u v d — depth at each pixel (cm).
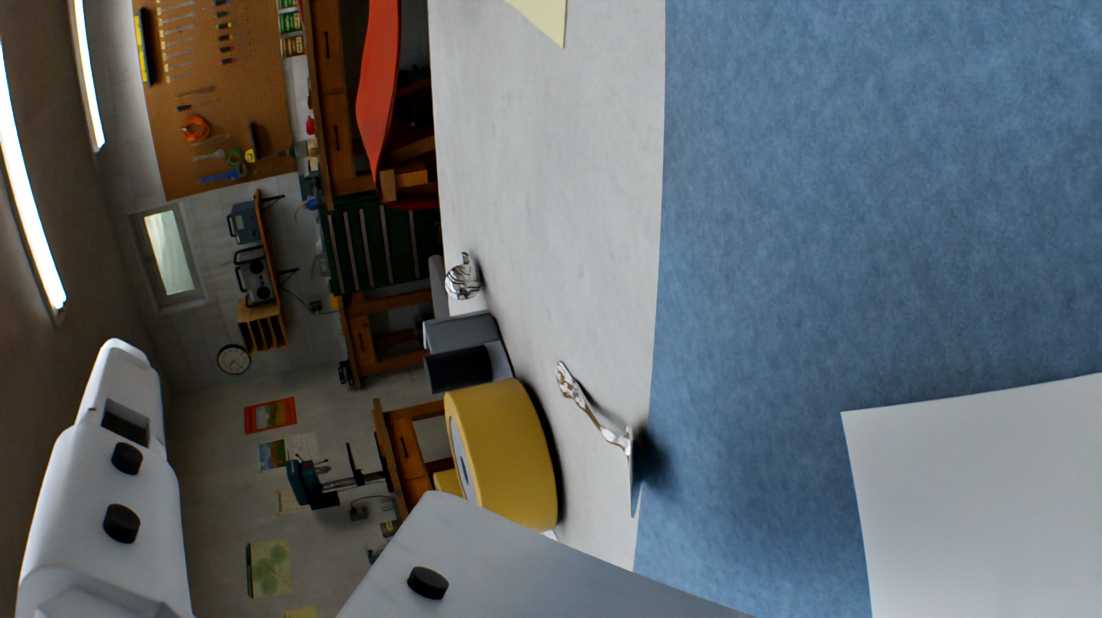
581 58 23.8
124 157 332.3
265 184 383.0
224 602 297.5
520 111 32.4
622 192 23.1
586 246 27.6
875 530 12.5
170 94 323.0
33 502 189.0
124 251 364.6
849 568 13.6
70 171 284.0
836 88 11.4
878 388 12.1
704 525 21.0
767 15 12.7
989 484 9.2
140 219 367.1
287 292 430.9
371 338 435.2
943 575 10.4
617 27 20.4
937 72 8.8
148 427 7.9
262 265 389.2
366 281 395.5
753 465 17.5
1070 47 6.0
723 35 14.5
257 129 359.2
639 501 27.4
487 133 39.6
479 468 37.2
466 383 51.4
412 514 8.4
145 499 5.7
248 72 336.9
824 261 13.1
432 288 220.9
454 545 8.0
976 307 9.2
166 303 406.9
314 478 335.2
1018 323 8.3
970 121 8.4
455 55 44.1
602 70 22.3
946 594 10.2
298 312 442.7
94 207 322.4
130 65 302.6
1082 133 6.3
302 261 422.7
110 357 9.8
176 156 346.0
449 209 57.7
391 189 162.1
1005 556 8.7
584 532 36.7
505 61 33.1
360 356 439.4
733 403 18.0
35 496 192.3
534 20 27.4
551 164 29.6
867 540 12.8
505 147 36.4
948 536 10.2
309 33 276.5
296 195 395.5
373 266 391.6
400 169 165.7
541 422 41.1
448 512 9.2
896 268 11.0
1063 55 6.2
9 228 205.6
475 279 48.6
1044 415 7.8
